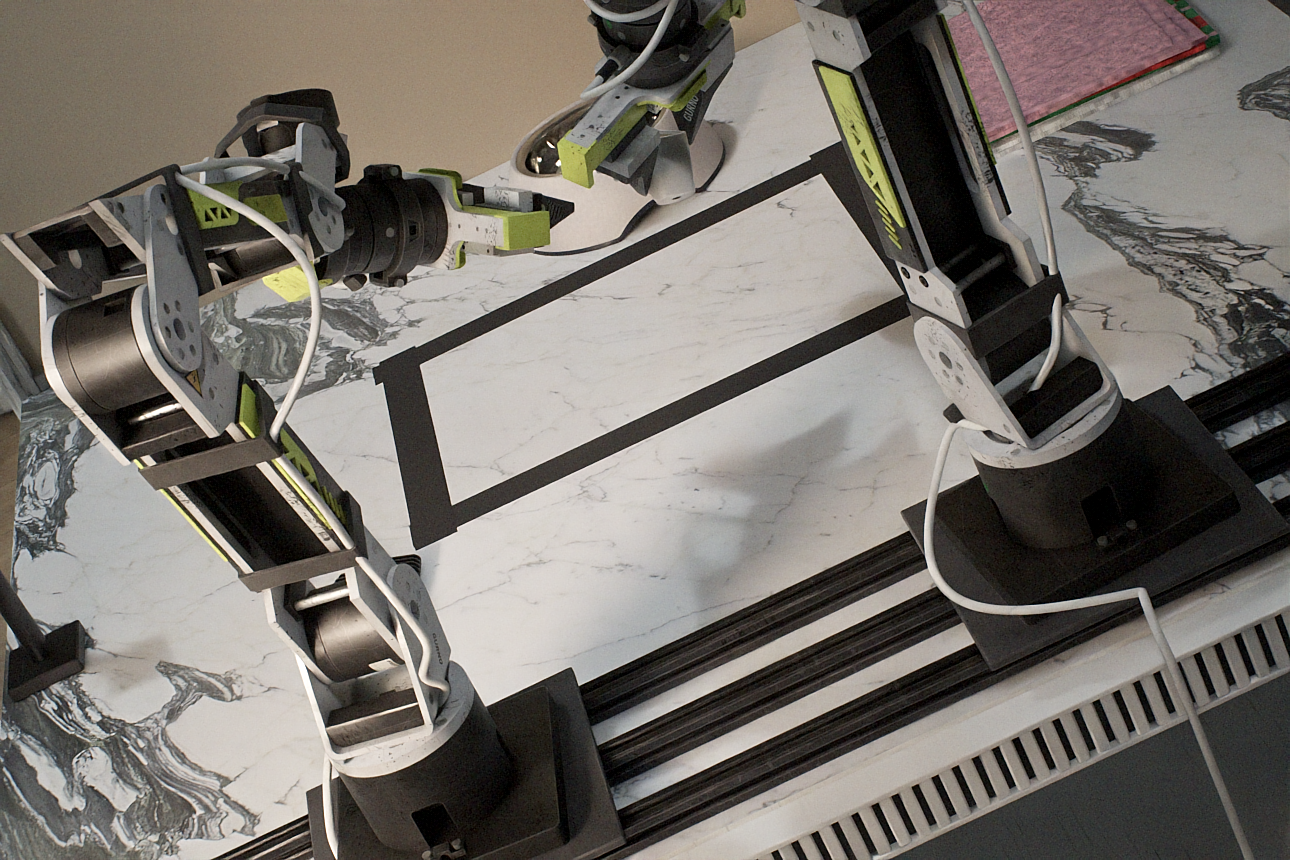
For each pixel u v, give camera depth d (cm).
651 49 158.7
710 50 169.1
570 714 159.5
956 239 149.5
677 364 196.7
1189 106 197.6
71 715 190.0
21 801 182.8
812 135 220.6
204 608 195.3
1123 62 202.8
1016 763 146.8
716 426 186.7
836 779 148.7
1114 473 148.8
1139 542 148.0
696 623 167.0
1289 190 181.5
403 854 151.9
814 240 204.4
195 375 133.6
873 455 175.0
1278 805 230.9
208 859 167.3
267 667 184.3
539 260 222.1
